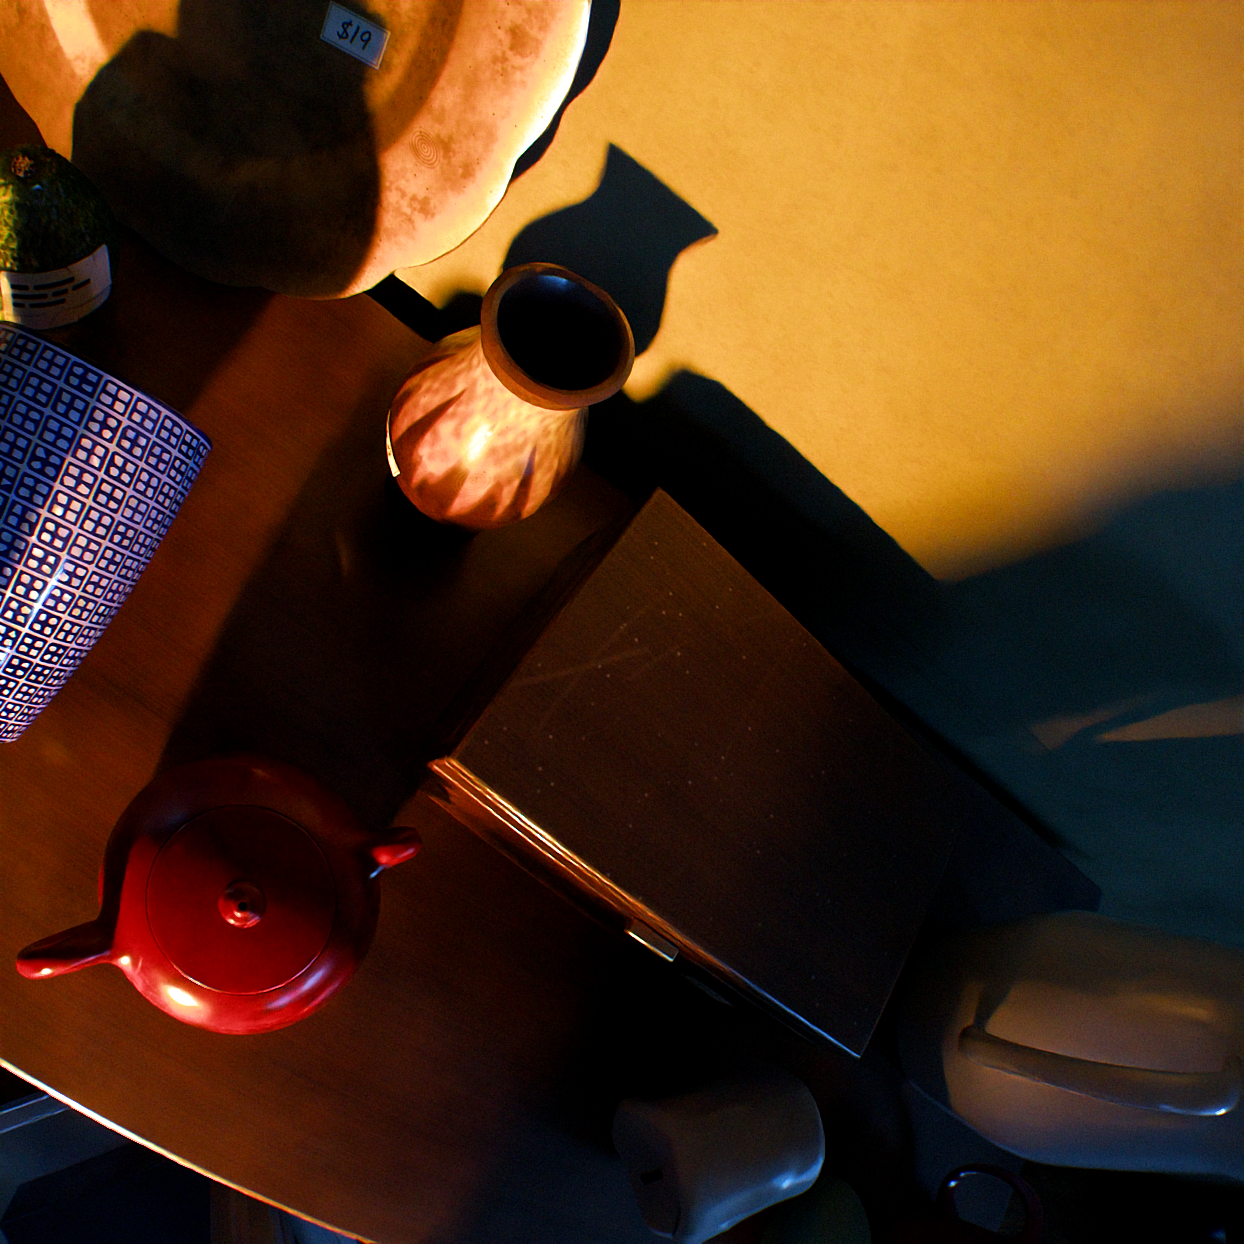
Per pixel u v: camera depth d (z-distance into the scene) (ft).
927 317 0.903
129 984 0.868
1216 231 0.635
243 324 1.116
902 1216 1.333
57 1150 2.143
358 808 1.064
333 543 1.123
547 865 1.018
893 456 1.122
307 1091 0.941
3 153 0.705
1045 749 1.565
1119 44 0.546
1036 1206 1.171
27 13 0.793
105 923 0.742
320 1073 0.955
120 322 1.023
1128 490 0.955
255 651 1.040
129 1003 0.862
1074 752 1.522
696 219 0.935
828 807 1.076
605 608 0.976
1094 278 0.751
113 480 0.673
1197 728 1.265
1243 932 1.821
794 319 1.001
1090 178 0.665
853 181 0.798
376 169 0.888
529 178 0.985
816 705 1.102
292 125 0.897
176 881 0.764
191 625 1.004
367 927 0.884
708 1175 0.944
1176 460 0.878
